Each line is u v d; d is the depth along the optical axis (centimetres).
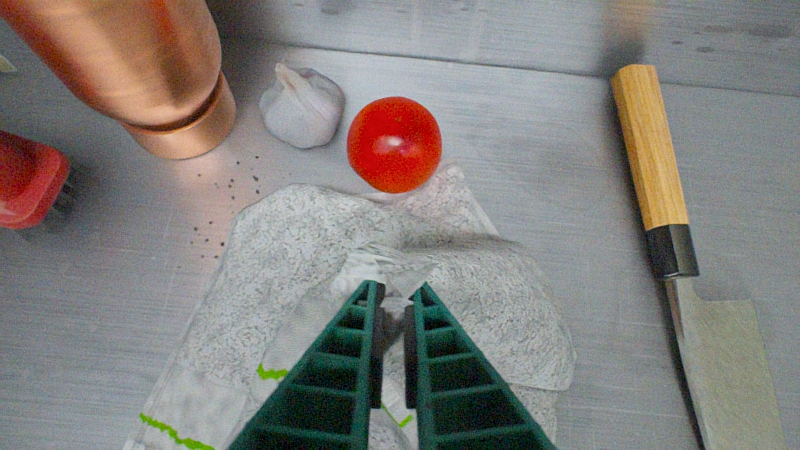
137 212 29.9
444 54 34.4
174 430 24.1
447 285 13.7
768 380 27.4
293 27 33.2
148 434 24.9
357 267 11.4
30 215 25.8
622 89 31.8
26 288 28.1
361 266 11.4
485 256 17.0
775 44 31.0
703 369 27.0
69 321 27.5
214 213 30.1
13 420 25.7
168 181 30.7
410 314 10.1
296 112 28.2
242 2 31.6
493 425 8.0
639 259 30.2
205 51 25.2
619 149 32.9
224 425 22.9
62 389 26.3
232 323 24.5
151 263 28.9
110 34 20.4
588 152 32.7
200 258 29.1
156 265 28.8
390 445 14.3
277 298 24.3
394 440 14.1
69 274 28.4
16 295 27.9
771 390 27.2
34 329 27.3
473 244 18.6
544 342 18.8
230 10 32.3
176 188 30.6
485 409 7.8
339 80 33.8
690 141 33.3
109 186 30.4
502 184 31.6
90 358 26.9
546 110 33.7
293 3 31.3
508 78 34.5
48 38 20.1
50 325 27.4
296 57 34.3
